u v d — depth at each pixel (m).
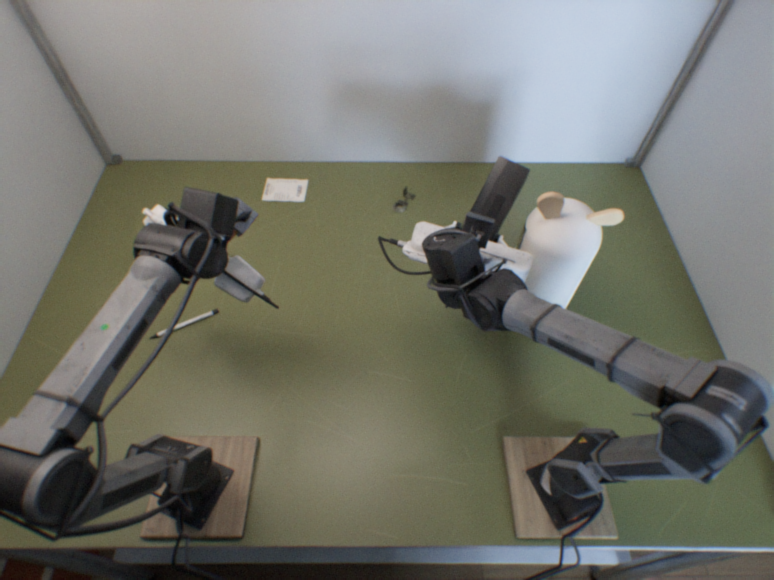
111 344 0.498
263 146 1.268
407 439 0.878
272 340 0.993
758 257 0.895
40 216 1.049
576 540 0.787
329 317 1.025
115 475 0.559
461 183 1.262
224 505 0.801
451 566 1.513
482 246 0.714
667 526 0.800
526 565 1.517
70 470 0.443
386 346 0.987
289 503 0.816
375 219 1.187
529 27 1.022
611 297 1.059
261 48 1.058
